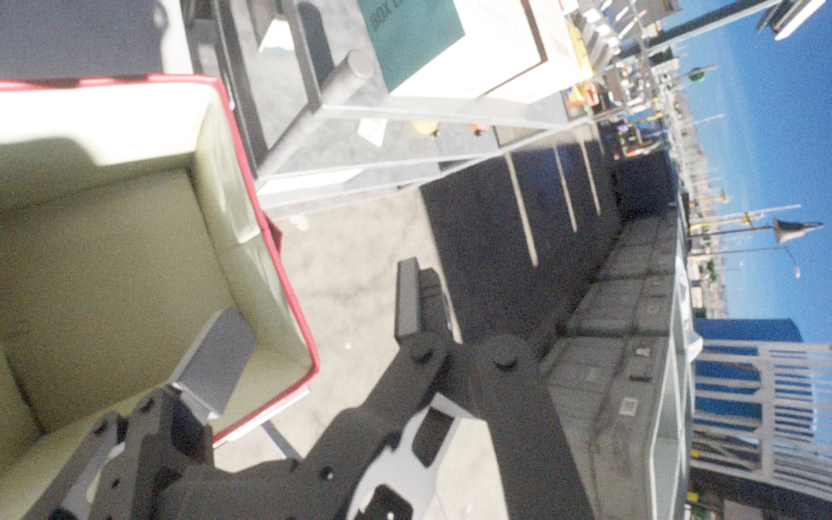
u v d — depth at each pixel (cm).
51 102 15.7
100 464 6.9
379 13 36.5
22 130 16.4
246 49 53.4
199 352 9.6
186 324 36.2
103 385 30.5
